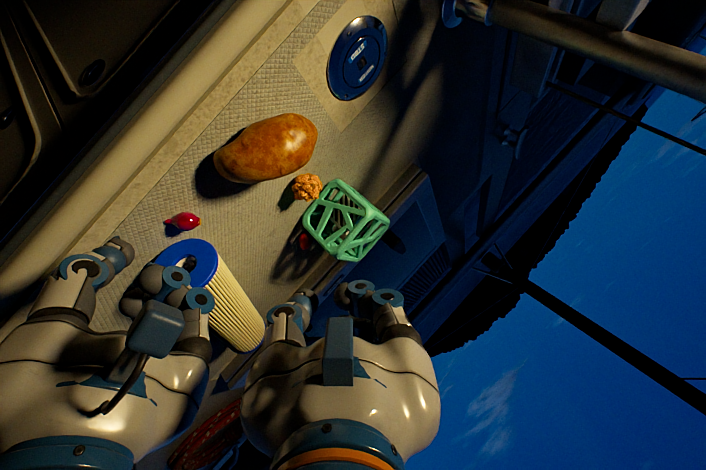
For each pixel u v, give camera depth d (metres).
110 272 0.215
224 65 0.256
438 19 0.396
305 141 0.303
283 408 0.143
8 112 0.371
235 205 0.362
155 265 0.226
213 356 0.562
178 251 0.329
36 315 0.170
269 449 0.142
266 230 0.432
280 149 0.287
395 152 0.540
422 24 0.382
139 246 0.309
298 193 0.389
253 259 0.455
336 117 0.385
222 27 0.244
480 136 0.789
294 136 0.295
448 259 3.509
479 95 0.626
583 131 3.959
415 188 0.601
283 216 0.438
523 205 3.945
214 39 0.244
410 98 0.466
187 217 0.308
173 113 0.252
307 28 0.283
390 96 0.430
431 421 0.149
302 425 0.132
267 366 0.164
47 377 0.146
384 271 1.115
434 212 0.786
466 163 0.848
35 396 0.141
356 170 0.491
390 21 0.346
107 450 0.137
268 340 0.200
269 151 0.283
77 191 0.248
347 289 0.235
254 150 0.280
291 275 0.568
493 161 1.033
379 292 0.226
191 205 0.320
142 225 0.296
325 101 0.356
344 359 0.138
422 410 0.148
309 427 0.129
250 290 0.504
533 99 1.479
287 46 0.281
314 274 0.621
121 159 0.249
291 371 0.159
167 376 0.178
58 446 0.129
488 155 0.948
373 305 0.218
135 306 0.229
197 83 0.250
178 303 0.223
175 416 0.175
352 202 0.447
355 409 0.134
